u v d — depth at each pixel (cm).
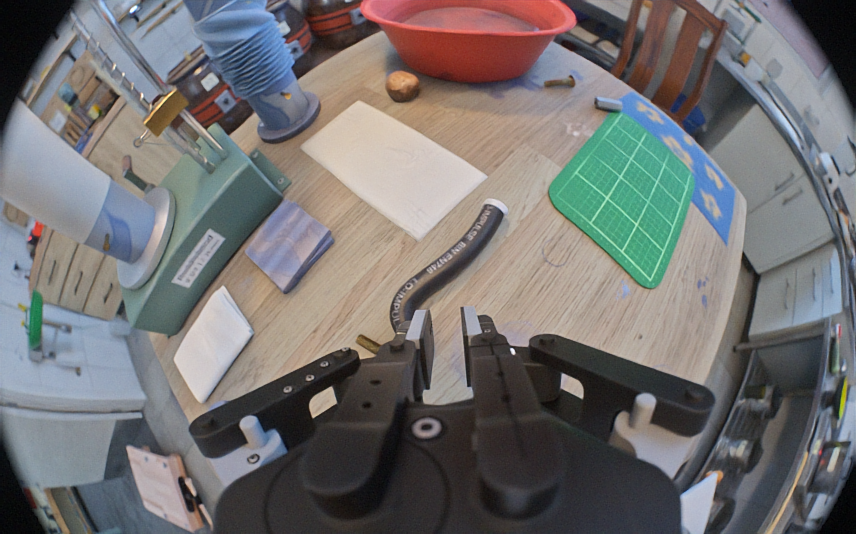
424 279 25.2
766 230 72.6
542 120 32.5
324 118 34.5
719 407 86.1
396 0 31.9
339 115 34.3
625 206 28.5
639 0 40.3
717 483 62.1
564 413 7.3
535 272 27.4
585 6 99.5
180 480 82.3
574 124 32.3
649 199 28.7
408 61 34.1
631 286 26.4
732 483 58.6
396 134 32.5
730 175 78.6
